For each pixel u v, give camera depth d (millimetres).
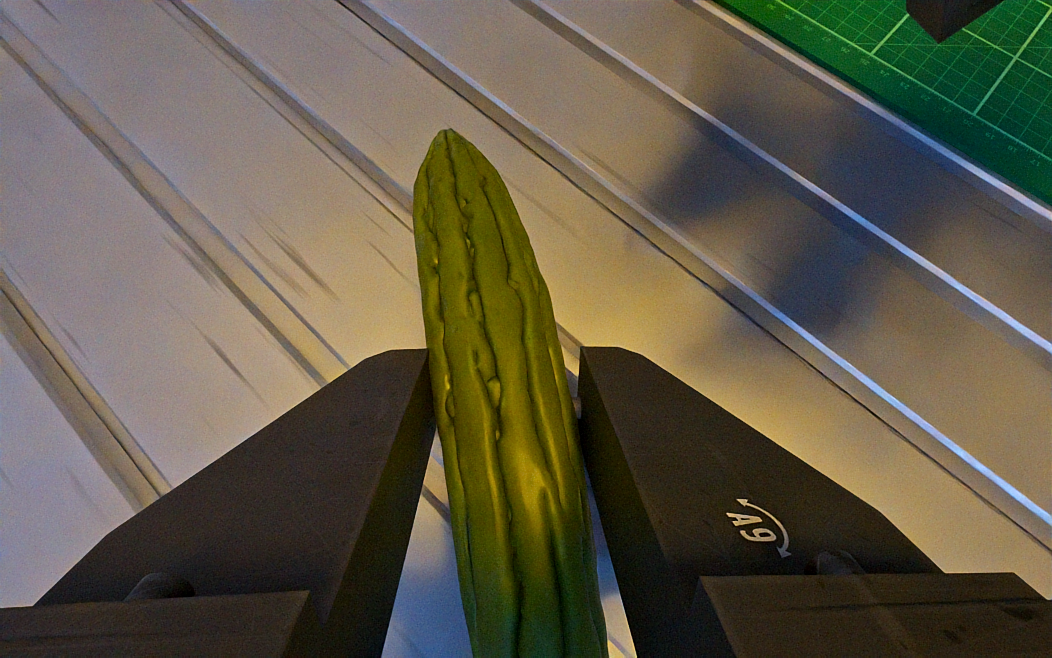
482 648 89
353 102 173
